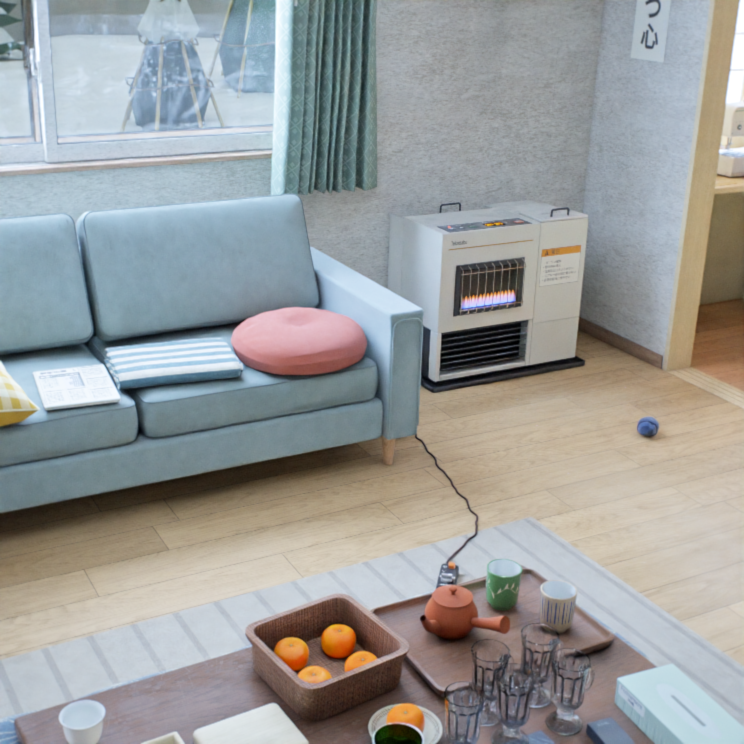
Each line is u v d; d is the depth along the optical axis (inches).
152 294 140.37
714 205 207.86
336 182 165.71
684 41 167.11
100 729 70.22
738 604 117.84
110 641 108.38
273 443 134.71
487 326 172.20
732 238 212.89
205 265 143.74
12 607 113.52
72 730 69.18
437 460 148.01
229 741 70.43
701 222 173.68
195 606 114.62
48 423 120.78
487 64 175.01
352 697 75.02
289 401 134.01
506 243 168.36
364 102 163.39
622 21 178.14
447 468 145.88
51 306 134.77
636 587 120.37
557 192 189.68
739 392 173.40
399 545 127.20
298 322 139.65
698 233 174.15
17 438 119.49
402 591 118.08
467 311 168.87
